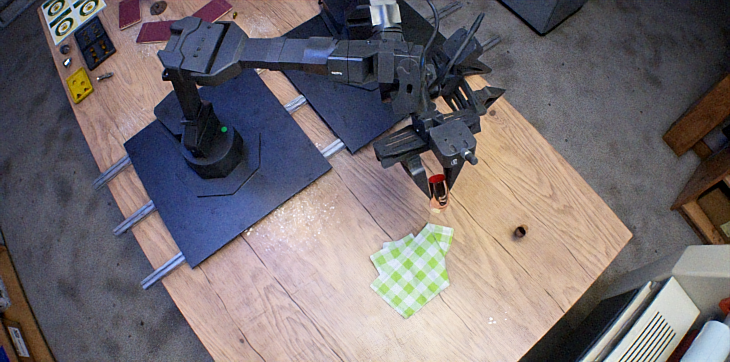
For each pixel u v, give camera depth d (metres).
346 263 0.985
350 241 1.003
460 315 0.946
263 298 0.954
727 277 0.694
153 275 0.943
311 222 1.017
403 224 1.018
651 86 2.214
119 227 0.981
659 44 2.331
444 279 0.955
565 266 0.984
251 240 0.999
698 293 0.797
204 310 0.940
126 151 1.074
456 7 1.219
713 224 1.817
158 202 0.999
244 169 1.021
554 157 1.081
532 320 0.941
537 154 1.083
